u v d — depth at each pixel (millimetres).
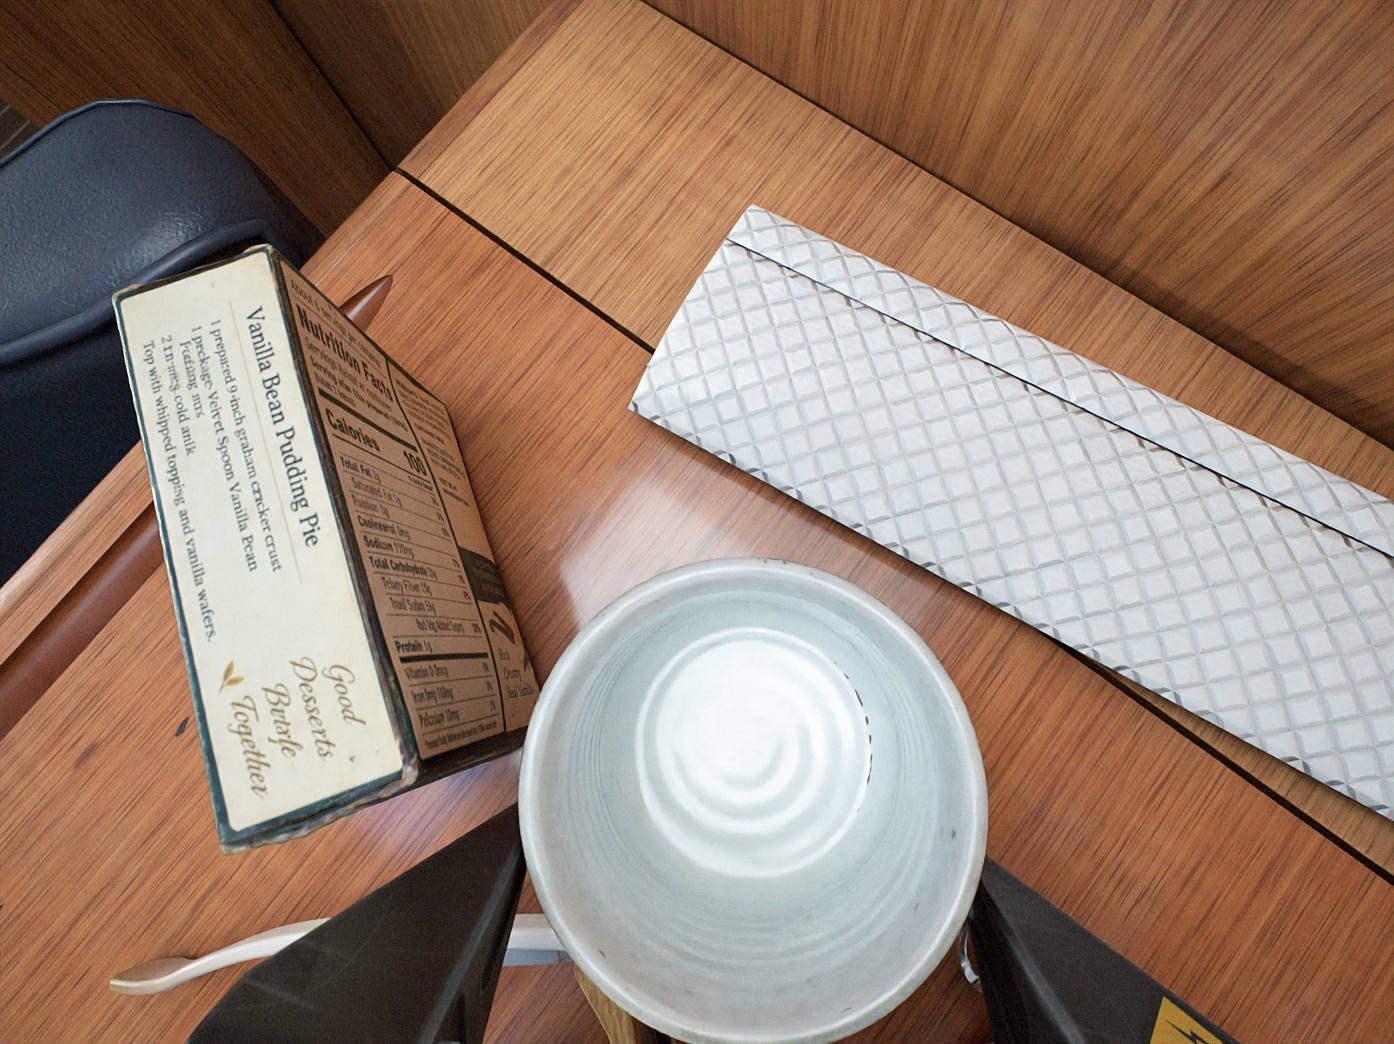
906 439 195
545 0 295
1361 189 154
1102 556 185
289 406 132
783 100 242
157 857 204
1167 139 173
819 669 192
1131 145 180
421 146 249
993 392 197
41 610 222
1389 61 134
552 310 231
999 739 194
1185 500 186
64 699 215
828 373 200
